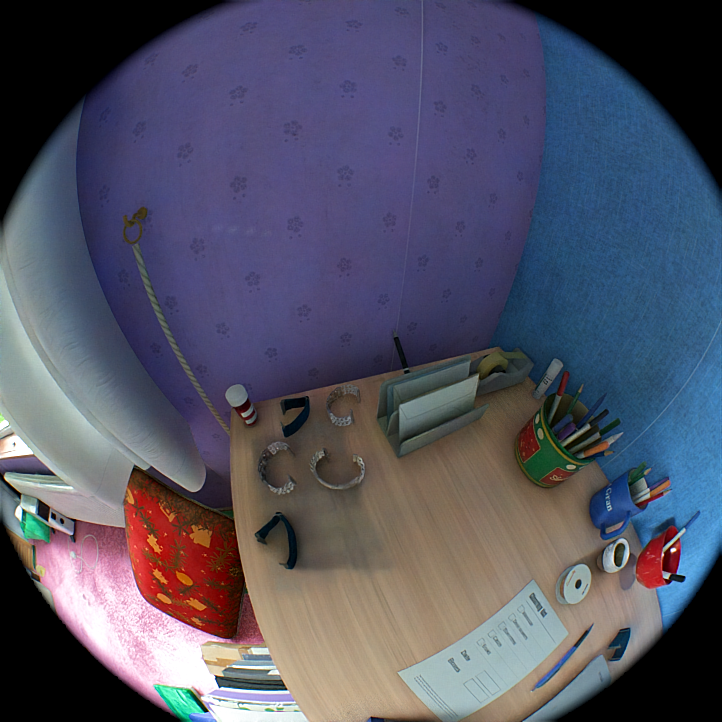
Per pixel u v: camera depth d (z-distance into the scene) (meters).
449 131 0.196
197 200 0.173
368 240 0.296
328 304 0.347
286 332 0.353
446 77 0.122
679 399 0.116
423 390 0.335
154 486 0.390
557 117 0.135
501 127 0.189
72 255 0.068
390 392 0.313
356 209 0.259
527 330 0.444
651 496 0.118
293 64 0.082
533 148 0.218
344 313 0.368
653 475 0.151
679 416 0.114
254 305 0.302
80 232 0.074
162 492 0.394
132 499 0.340
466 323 0.487
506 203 0.302
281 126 0.149
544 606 0.128
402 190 0.255
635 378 0.208
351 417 0.344
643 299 0.169
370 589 0.184
